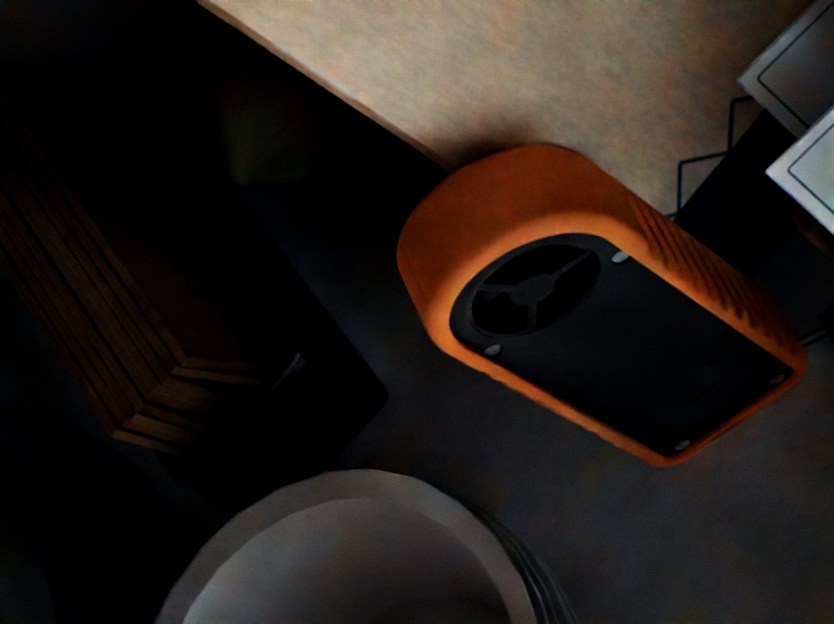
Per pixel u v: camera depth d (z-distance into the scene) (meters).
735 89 0.493
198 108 0.669
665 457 0.531
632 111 0.477
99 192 0.602
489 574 0.482
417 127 0.442
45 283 0.586
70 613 0.593
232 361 0.563
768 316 0.512
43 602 0.588
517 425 0.567
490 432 0.571
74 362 0.569
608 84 0.468
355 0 0.411
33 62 0.644
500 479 0.565
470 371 0.581
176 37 0.667
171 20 0.661
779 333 0.509
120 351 0.563
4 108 0.619
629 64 0.468
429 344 0.591
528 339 0.469
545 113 0.461
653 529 0.536
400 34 0.423
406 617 0.540
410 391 0.590
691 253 0.482
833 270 0.530
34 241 0.592
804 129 0.466
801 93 0.460
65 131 0.623
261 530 0.521
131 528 0.631
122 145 0.639
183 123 0.671
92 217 0.586
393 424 0.590
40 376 0.671
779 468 0.522
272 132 0.589
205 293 0.587
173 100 0.676
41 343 0.675
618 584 0.536
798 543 0.513
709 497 0.530
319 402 0.577
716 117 0.495
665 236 0.477
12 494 0.622
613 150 0.482
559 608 0.484
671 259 0.466
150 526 0.627
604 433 0.509
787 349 0.512
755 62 0.452
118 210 0.599
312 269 0.623
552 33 0.448
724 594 0.519
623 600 0.534
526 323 0.464
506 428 0.569
